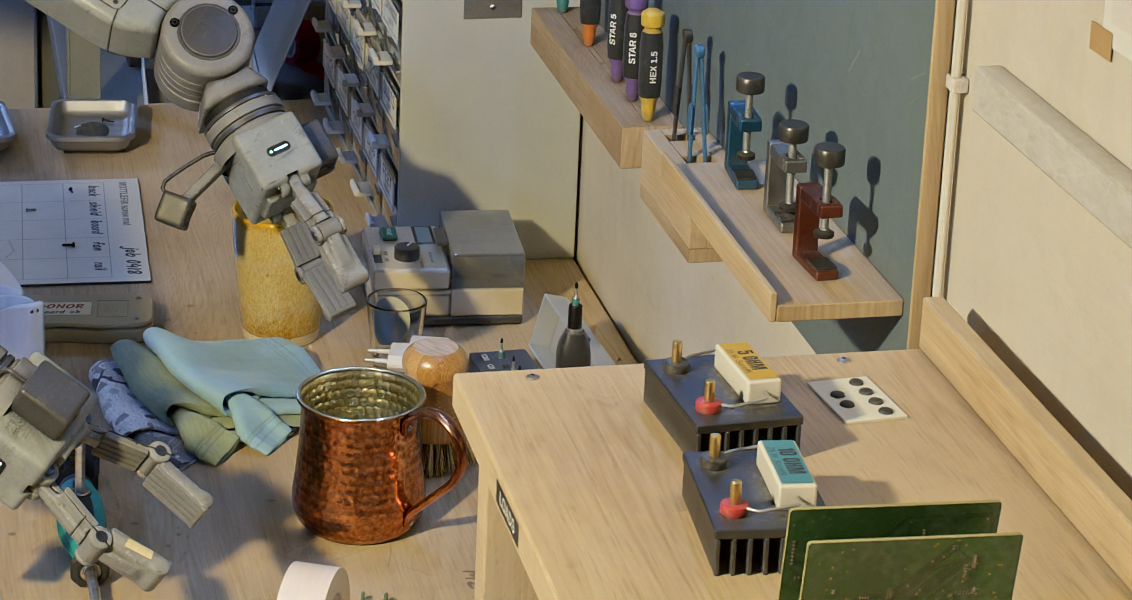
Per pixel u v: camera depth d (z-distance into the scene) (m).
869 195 1.593
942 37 1.487
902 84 1.534
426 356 1.959
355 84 2.524
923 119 1.503
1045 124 1.345
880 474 1.326
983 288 1.471
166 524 1.890
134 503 1.918
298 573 1.660
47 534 1.870
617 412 1.383
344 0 2.501
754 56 1.808
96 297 2.227
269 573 1.828
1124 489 1.302
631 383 1.418
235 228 2.164
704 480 1.262
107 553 1.632
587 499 1.290
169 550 1.854
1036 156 1.356
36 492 1.644
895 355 1.464
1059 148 1.328
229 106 2.054
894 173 1.551
